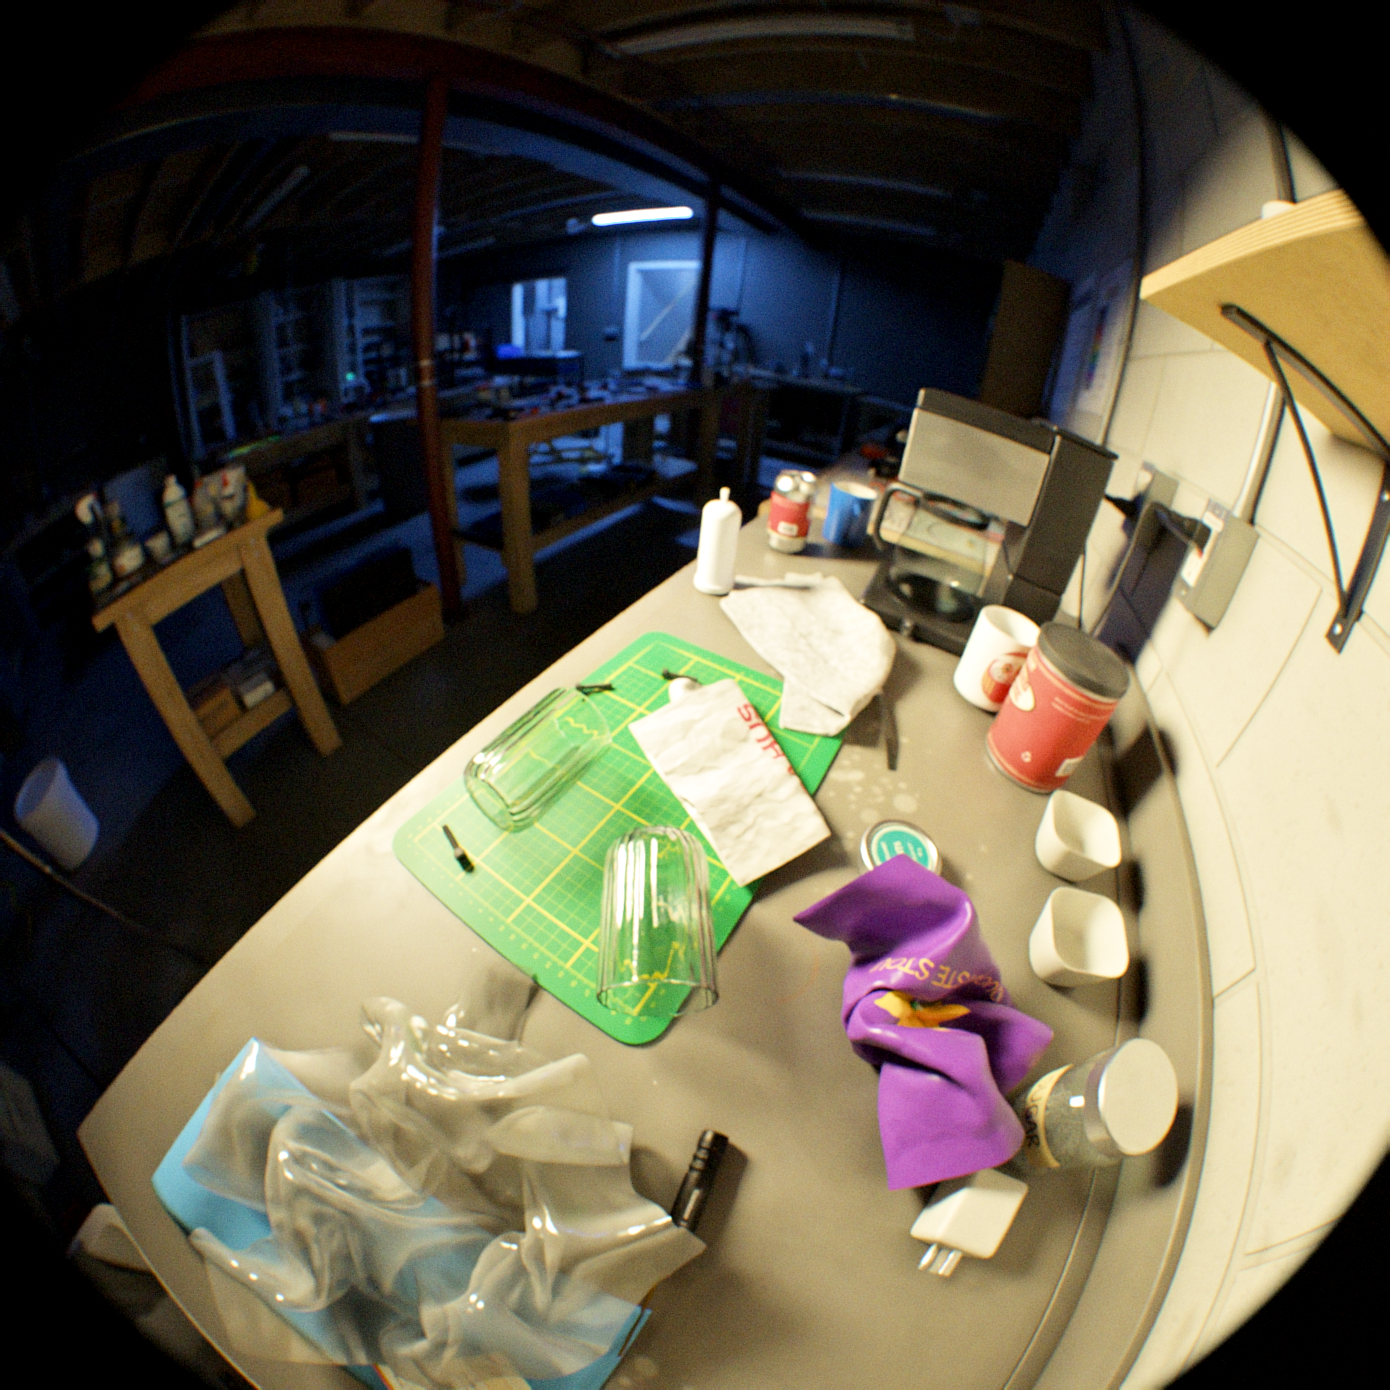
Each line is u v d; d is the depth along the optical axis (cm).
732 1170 19.6
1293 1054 7.9
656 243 447.5
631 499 278.7
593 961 28.6
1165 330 43.1
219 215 132.7
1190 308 14.4
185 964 83.3
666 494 370.1
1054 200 133.3
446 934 28.8
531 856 33.9
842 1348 10.1
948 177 165.7
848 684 50.1
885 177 193.4
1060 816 37.1
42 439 167.3
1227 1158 7.7
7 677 102.1
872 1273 14.0
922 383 423.1
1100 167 72.3
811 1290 13.6
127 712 147.8
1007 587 50.8
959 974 22.7
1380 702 9.1
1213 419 32.7
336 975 24.9
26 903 62.6
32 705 132.7
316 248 302.9
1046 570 47.1
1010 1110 15.3
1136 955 28.1
